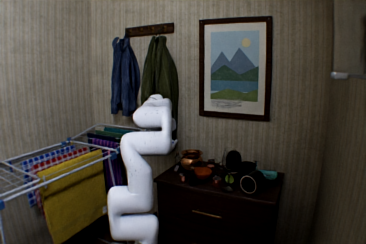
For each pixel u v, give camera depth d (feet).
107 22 6.266
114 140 5.893
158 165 6.295
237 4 4.778
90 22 6.499
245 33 4.783
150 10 5.653
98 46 6.529
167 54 5.349
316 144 4.575
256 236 4.059
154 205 6.600
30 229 5.173
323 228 2.944
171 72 5.529
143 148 2.752
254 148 5.144
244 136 5.197
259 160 5.138
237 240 4.234
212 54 5.156
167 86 5.153
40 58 5.253
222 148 5.460
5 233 4.571
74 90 6.279
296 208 4.938
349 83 2.311
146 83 5.375
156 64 5.202
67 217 4.546
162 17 5.550
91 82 6.800
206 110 5.431
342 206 2.013
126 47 5.627
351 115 2.121
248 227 4.098
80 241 6.415
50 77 5.565
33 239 5.233
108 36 6.322
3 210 4.564
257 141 5.092
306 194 4.803
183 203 4.598
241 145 5.259
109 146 5.709
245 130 5.167
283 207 5.061
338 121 2.938
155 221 2.731
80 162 4.647
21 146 4.986
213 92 5.292
